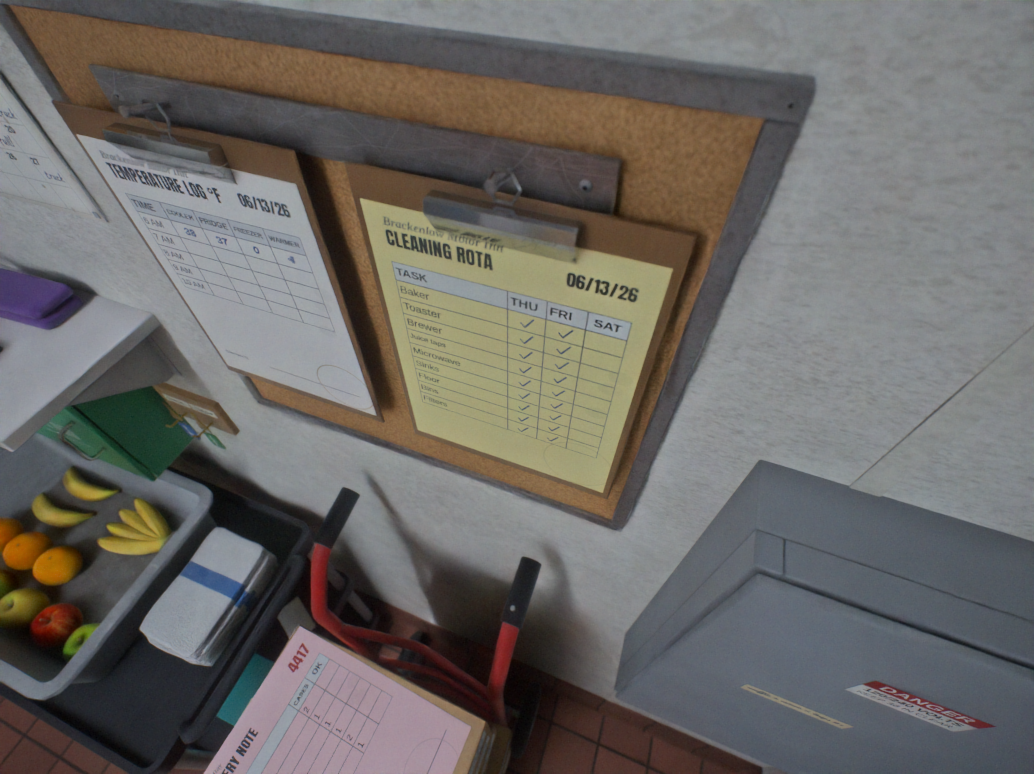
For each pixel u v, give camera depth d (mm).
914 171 236
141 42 336
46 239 619
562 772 1493
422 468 715
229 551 951
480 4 252
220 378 745
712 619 450
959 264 259
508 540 802
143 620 877
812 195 261
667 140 259
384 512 935
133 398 849
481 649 1596
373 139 312
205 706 807
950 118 217
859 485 406
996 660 335
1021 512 367
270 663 1148
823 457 400
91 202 511
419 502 824
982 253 251
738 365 363
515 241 304
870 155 238
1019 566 371
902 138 229
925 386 319
